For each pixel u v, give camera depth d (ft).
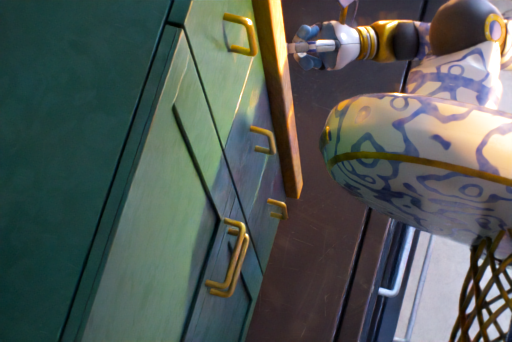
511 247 5.519
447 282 16.275
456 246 16.413
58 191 3.822
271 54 5.602
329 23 6.822
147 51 3.944
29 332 3.693
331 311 8.008
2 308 3.721
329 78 8.501
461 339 5.392
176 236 4.816
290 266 8.118
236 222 5.735
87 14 3.999
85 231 3.776
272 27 5.290
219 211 5.549
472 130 4.937
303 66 6.759
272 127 6.544
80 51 3.961
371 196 5.447
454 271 16.313
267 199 7.081
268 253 7.788
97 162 3.842
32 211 3.808
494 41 5.604
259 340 7.984
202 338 6.119
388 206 5.507
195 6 4.058
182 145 4.499
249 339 7.990
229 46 4.807
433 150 4.960
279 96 6.135
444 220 5.454
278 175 7.300
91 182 3.823
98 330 3.862
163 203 4.428
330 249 8.134
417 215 5.504
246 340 7.989
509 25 5.734
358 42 6.860
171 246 4.768
